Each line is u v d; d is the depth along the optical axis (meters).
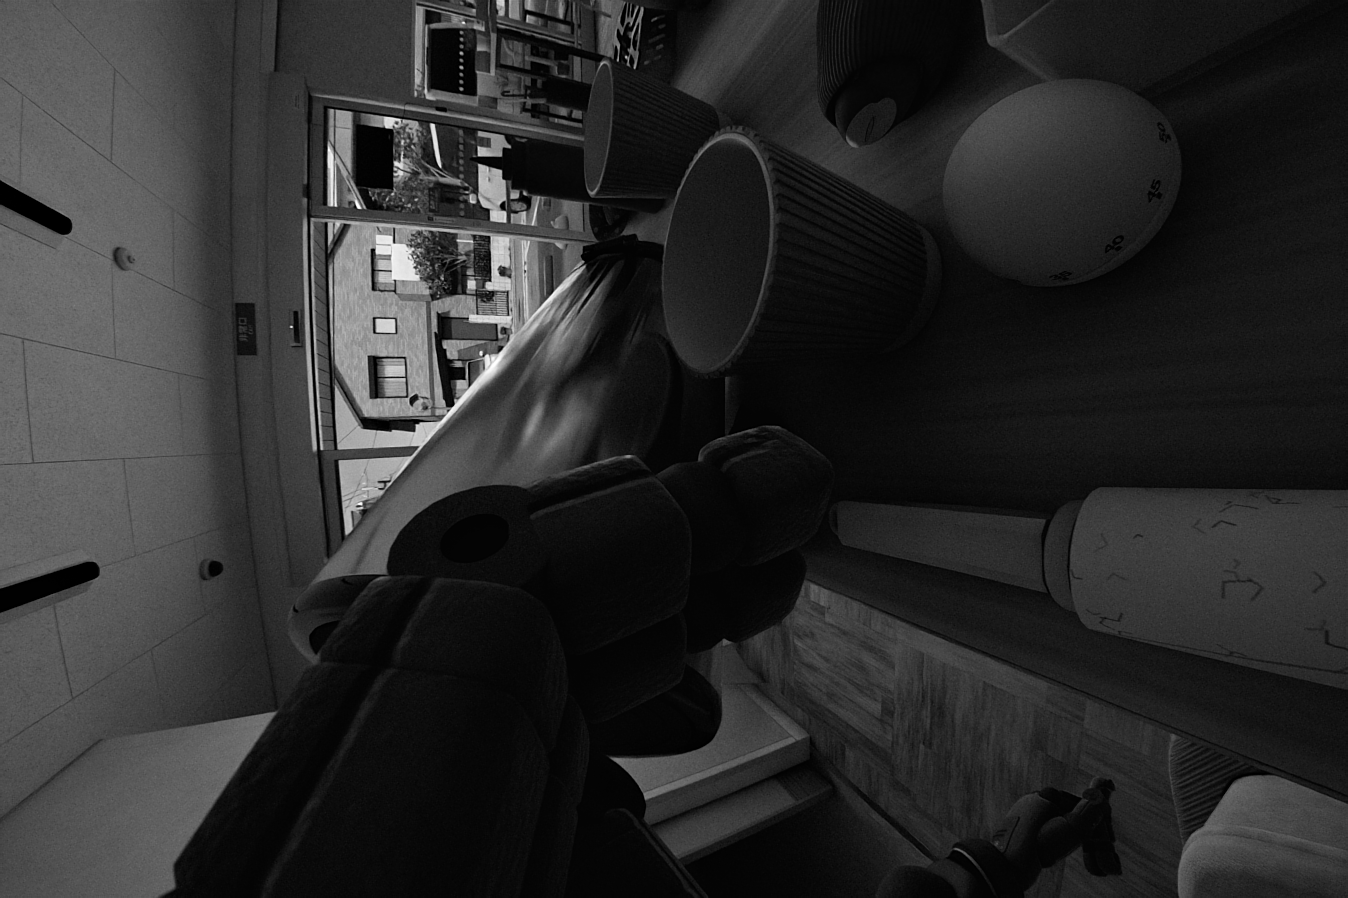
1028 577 0.145
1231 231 0.112
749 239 0.231
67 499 1.419
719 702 0.144
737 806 1.354
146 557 1.797
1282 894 0.204
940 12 0.157
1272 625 0.083
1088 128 0.099
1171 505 0.107
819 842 1.496
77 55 1.413
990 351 0.184
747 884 2.015
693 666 0.131
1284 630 0.081
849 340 0.191
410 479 0.144
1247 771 0.292
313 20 2.749
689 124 0.331
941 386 0.207
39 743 1.197
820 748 1.478
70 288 1.455
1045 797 0.366
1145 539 0.107
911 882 0.332
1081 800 0.349
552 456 0.146
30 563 1.248
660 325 0.237
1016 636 0.179
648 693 0.060
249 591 2.644
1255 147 0.105
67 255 1.438
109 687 1.511
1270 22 0.097
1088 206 0.106
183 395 2.133
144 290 1.855
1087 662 0.154
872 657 1.249
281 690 2.804
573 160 0.441
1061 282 0.133
